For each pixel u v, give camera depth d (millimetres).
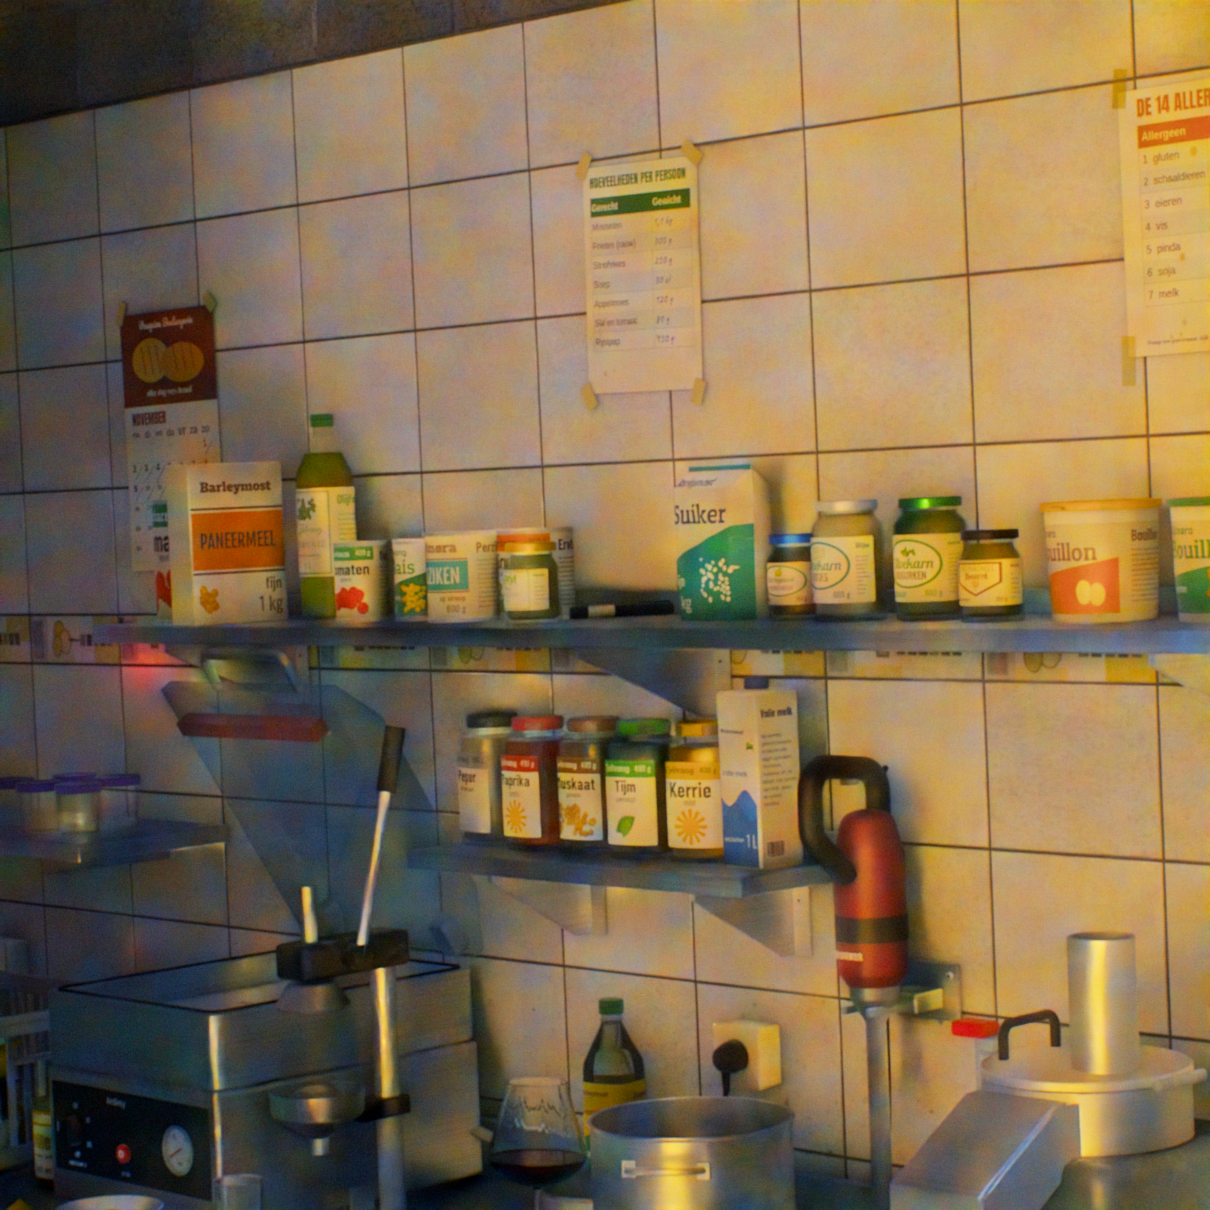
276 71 4608
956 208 3700
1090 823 3609
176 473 4362
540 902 4150
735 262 3963
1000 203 3653
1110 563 3355
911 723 3795
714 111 3975
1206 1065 3511
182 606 4369
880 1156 3721
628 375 4107
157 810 4922
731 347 3976
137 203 4872
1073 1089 3248
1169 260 3482
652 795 3909
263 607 4407
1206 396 3462
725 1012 4050
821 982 3925
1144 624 3299
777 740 3786
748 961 4015
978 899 3735
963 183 3693
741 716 3783
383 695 4509
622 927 4179
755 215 3934
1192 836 3508
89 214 4965
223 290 4727
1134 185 3511
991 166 3660
